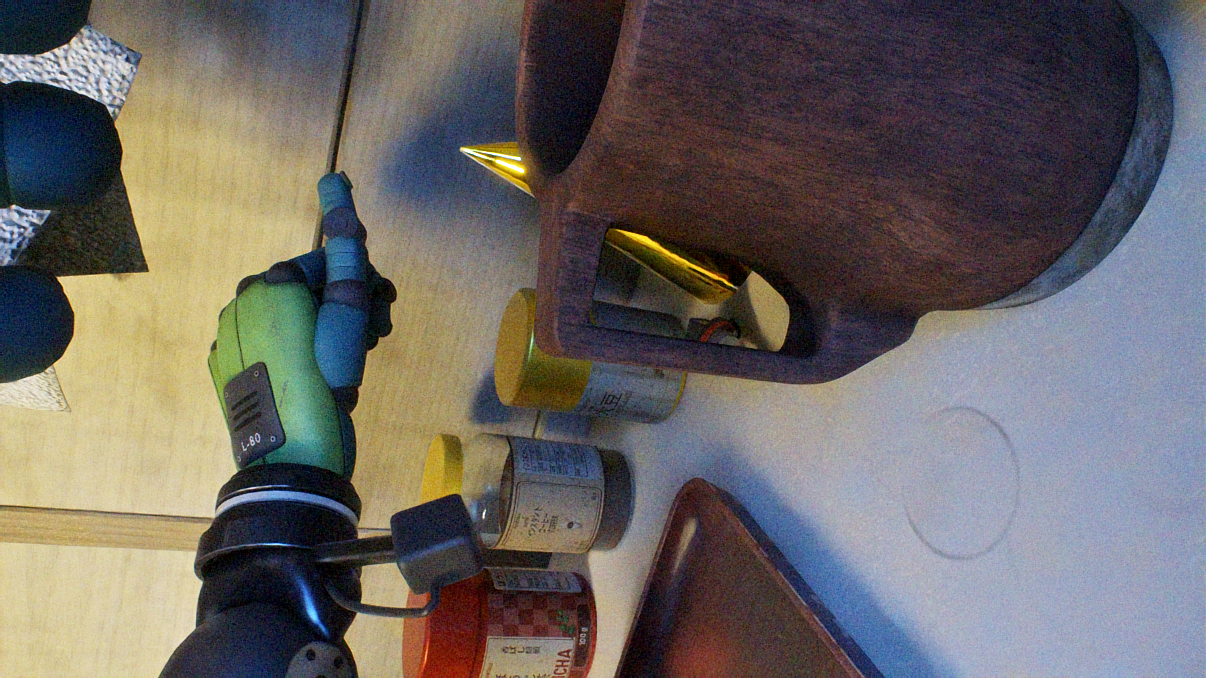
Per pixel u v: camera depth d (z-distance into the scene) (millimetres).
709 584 434
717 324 426
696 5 185
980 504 287
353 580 331
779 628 373
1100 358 254
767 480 408
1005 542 276
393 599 655
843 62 197
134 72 277
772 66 194
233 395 366
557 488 518
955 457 301
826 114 201
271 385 356
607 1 272
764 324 432
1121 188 236
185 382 538
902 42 200
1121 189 236
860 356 253
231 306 378
